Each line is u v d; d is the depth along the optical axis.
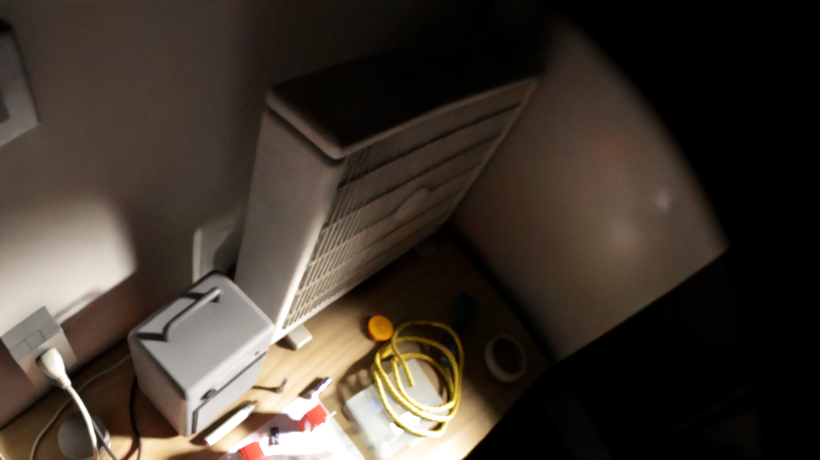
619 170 0.532
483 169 0.823
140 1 0.323
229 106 0.533
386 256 0.913
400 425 0.875
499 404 0.931
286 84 0.432
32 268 0.597
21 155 0.424
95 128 0.451
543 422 1.856
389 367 0.943
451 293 0.976
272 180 0.550
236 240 0.884
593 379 1.643
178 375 0.692
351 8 0.442
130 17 0.336
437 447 0.915
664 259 0.550
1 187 0.445
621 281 0.676
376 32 0.508
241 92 0.518
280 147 0.491
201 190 0.674
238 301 0.712
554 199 0.712
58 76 0.360
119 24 0.338
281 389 0.915
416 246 0.977
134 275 0.776
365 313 0.963
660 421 1.648
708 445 1.466
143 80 0.422
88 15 0.312
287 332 0.915
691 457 1.458
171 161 0.575
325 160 0.451
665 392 1.624
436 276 0.983
